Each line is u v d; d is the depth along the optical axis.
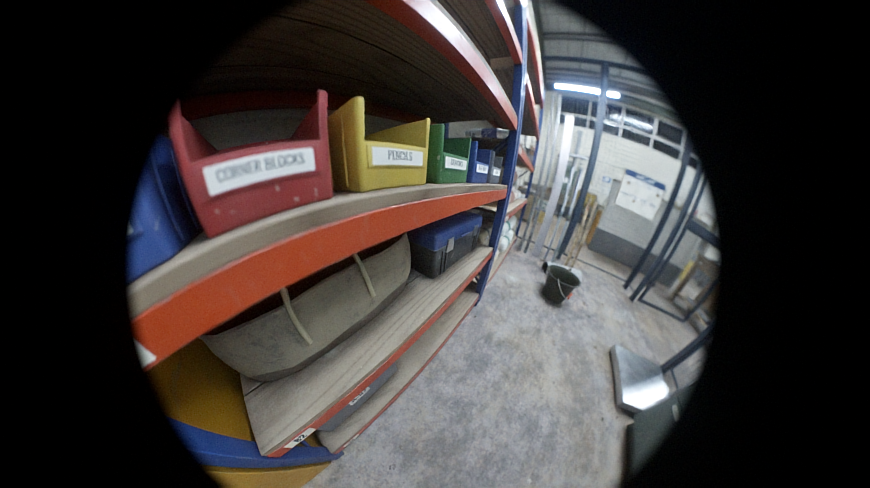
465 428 0.492
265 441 0.135
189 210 0.080
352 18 0.076
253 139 0.235
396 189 0.216
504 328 0.941
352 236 0.167
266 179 0.101
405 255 0.471
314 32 0.081
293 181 0.123
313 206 0.136
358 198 0.157
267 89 0.174
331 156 0.205
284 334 0.222
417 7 0.061
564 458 0.295
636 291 0.985
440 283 0.573
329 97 0.302
